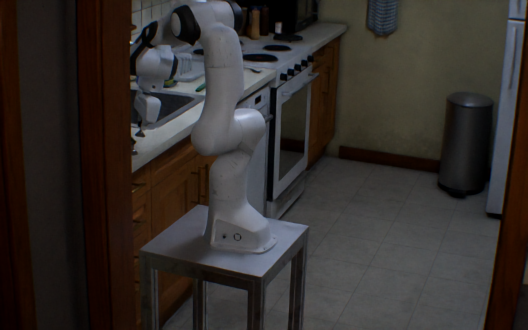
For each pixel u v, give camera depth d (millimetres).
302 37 4964
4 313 1885
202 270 2434
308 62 4776
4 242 1815
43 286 1975
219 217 2512
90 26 1867
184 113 3499
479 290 4072
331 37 5175
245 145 2472
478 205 5103
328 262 4320
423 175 5560
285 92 4371
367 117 5669
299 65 4534
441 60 5379
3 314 1887
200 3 2435
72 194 2045
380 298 3978
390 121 5623
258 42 4852
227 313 3801
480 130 5120
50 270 1996
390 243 4557
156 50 2778
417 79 5472
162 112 3808
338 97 5693
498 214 4979
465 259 4395
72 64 1931
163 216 3358
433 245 4548
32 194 1879
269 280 2437
